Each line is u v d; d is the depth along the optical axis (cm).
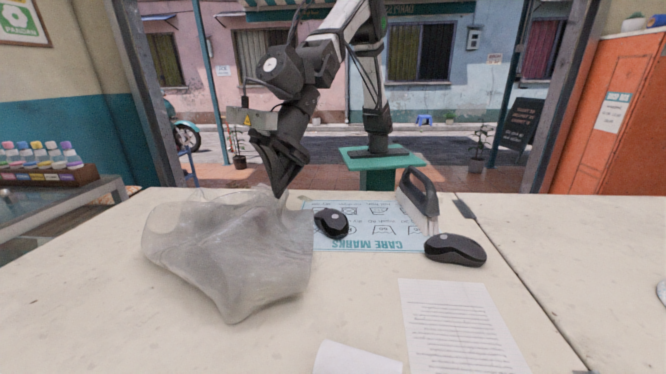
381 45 65.4
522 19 282.7
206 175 347.6
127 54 171.3
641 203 60.9
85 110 180.2
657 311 33.7
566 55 160.2
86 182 65.5
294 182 318.2
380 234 51.3
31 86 149.9
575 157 162.6
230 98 629.3
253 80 38.5
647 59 121.7
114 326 33.4
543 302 35.5
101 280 41.2
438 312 34.4
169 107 426.0
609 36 140.3
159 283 40.4
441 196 66.6
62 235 53.4
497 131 332.0
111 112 197.7
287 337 31.6
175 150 216.9
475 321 33.0
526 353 29.1
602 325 32.1
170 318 34.4
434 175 330.0
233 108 39.5
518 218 55.9
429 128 575.6
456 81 570.0
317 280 40.3
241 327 33.0
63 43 165.7
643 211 57.4
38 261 45.8
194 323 33.7
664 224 52.5
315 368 24.8
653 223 52.9
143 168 215.1
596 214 56.7
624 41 132.7
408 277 40.5
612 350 29.2
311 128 599.3
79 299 37.7
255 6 410.8
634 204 60.5
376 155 84.2
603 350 29.2
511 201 63.2
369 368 24.0
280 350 30.1
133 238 51.9
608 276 39.6
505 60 545.3
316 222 53.6
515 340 30.6
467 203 62.8
